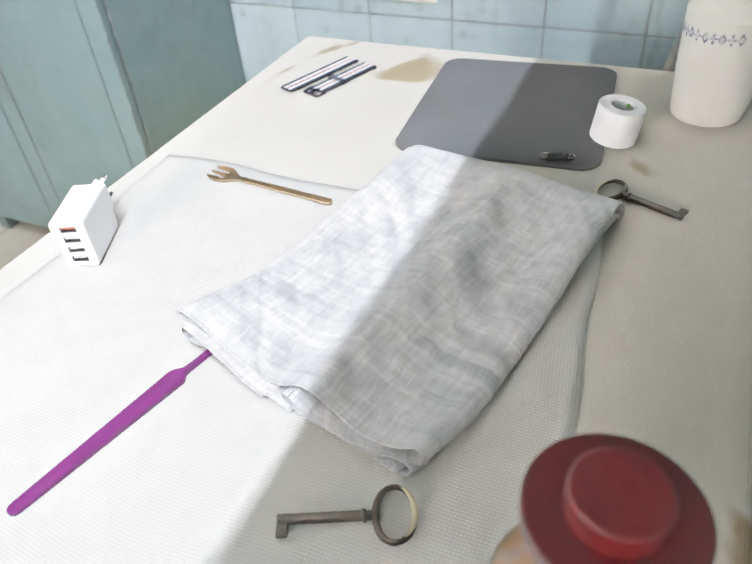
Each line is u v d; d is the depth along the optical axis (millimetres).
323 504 371
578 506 186
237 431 414
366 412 403
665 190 579
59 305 520
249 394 436
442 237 513
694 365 428
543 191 551
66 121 1583
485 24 1450
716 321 456
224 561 350
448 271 482
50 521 376
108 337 488
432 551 346
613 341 449
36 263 567
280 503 374
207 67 1665
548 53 1431
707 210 552
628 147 635
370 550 348
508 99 726
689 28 615
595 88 731
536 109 704
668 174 597
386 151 667
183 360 464
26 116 1640
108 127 1532
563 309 475
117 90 1447
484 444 393
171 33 1525
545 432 396
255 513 370
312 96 778
